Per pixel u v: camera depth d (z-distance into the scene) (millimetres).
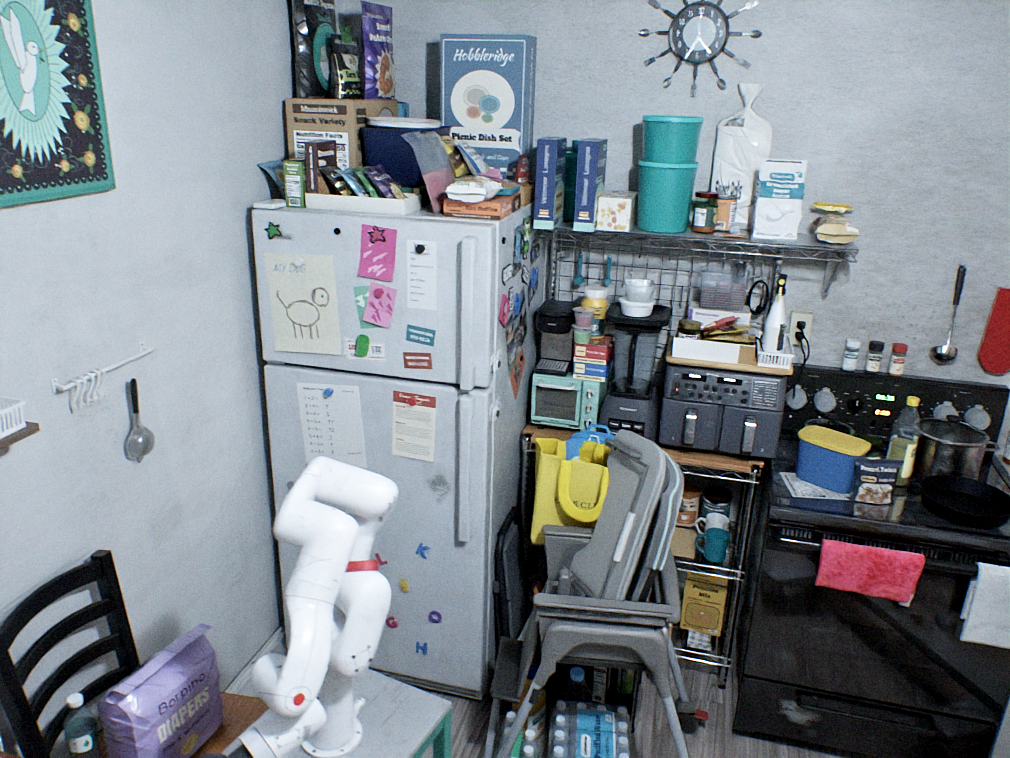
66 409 1837
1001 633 2246
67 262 1789
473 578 2597
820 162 2641
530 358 2896
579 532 2438
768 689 2590
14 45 1551
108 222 1896
